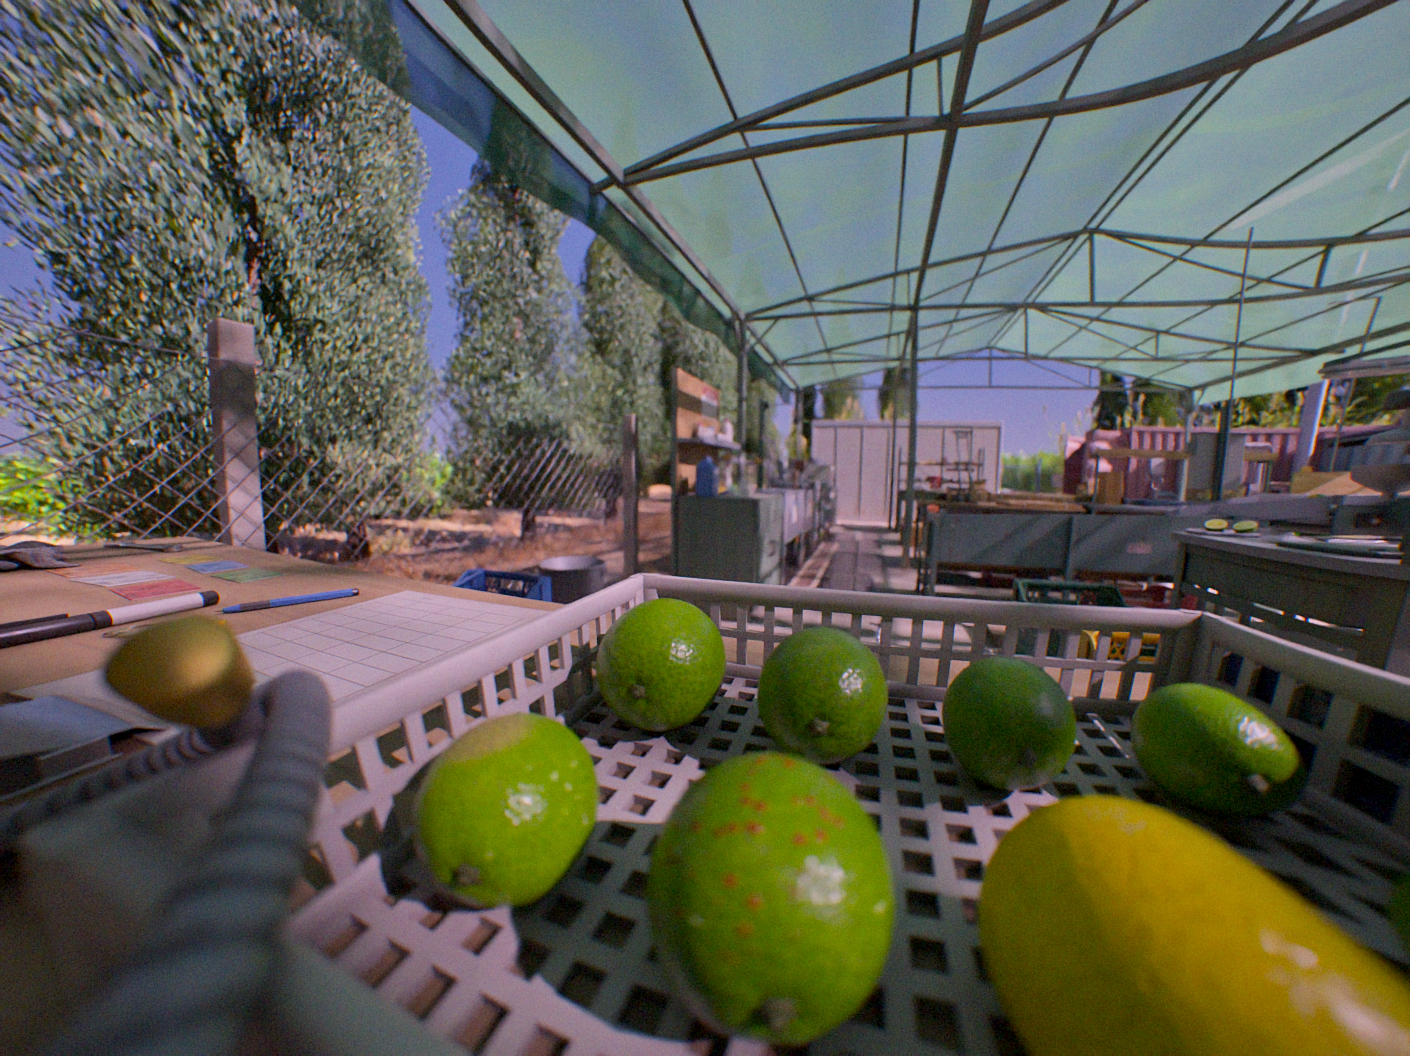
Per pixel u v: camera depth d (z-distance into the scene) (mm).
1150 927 63
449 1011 90
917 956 111
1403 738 137
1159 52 2118
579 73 1875
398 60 1484
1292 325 4533
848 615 3259
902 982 100
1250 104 2481
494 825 107
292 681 97
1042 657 242
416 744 145
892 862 143
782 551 4017
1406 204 3046
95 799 124
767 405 5509
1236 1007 55
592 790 135
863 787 188
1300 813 148
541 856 110
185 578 509
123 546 711
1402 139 2636
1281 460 8165
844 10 1735
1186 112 2548
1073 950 67
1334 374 2223
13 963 107
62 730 173
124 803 76
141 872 62
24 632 292
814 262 4299
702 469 3088
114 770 127
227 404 1045
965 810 170
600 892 131
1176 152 2856
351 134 3036
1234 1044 54
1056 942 70
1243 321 4657
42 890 69
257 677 253
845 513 10529
